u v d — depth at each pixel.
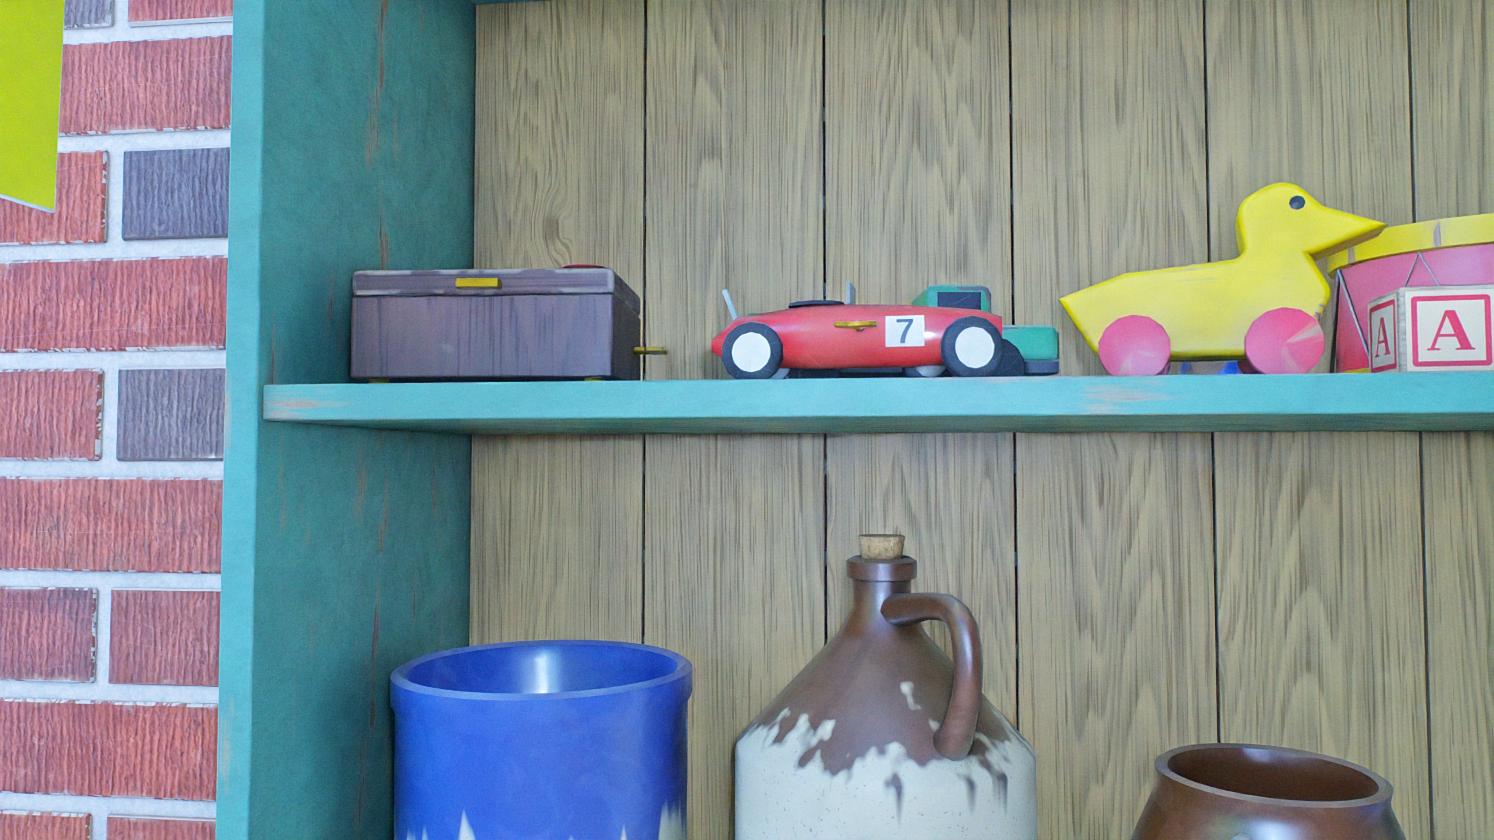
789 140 0.824
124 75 0.677
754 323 0.562
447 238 0.805
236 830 0.548
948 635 0.793
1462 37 0.765
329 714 0.628
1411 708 0.750
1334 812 0.547
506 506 0.840
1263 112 0.781
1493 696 0.744
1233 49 0.785
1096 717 0.777
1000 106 0.805
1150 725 0.772
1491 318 0.507
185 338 0.664
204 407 0.660
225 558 0.555
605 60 0.846
